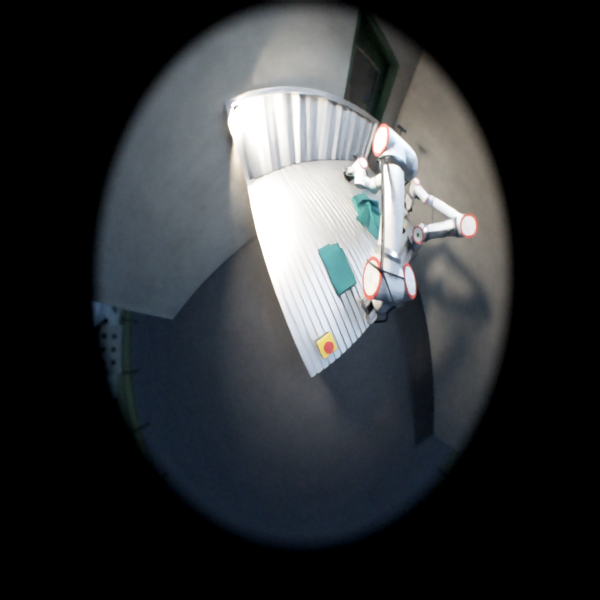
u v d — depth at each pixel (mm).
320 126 547
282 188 680
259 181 721
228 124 253
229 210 828
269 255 537
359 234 588
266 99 233
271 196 653
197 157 253
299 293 493
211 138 242
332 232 592
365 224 597
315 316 456
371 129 561
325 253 518
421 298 1182
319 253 526
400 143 103
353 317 456
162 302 521
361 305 465
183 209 393
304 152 757
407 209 570
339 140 720
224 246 1096
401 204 180
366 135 650
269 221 586
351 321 451
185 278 807
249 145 467
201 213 587
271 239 566
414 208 908
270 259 521
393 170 160
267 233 562
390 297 258
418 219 902
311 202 639
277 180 716
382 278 241
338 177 770
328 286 500
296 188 681
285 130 500
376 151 192
